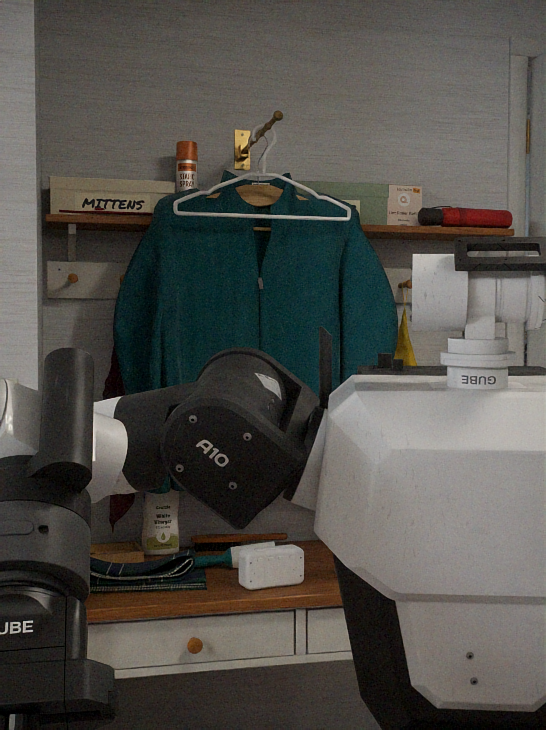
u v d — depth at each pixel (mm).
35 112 1674
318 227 2162
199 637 1846
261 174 2068
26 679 520
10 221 1656
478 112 2467
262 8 2326
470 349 769
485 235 2333
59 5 2214
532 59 2498
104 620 1776
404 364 2364
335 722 2426
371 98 2398
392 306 2175
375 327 2171
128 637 1814
